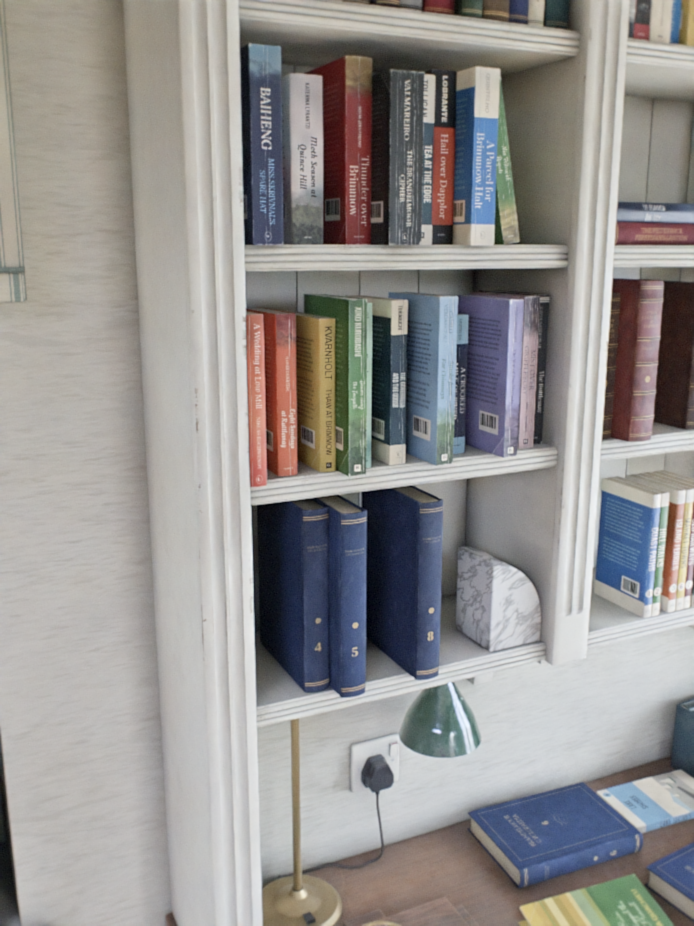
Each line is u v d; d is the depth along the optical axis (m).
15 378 1.101
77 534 1.175
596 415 1.195
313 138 0.989
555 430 1.199
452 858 1.472
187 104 0.886
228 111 0.906
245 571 1.022
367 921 1.297
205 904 1.147
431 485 1.381
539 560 1.260
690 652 1.737
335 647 1.112
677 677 1.736
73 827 1.260
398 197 1.001
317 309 1.080
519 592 1.235
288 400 1.032
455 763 1.539
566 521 1.212
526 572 1.291
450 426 1.097
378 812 1.454
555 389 1.190
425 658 1.150
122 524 1.198
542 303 1.173
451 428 1.098
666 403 1.344
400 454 1.106
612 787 1.665
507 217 1.107
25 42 1.027
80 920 1.296
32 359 1.104
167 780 1.281
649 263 1.200
